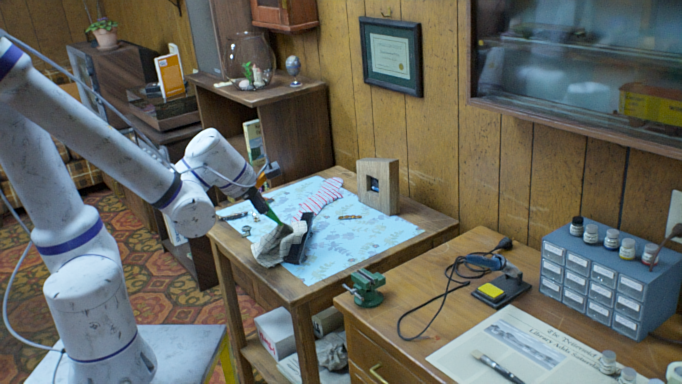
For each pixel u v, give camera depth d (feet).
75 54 11.355
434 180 6.019
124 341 4.219
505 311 4.332
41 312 9.215
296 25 6.637
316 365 5.306
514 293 4.485
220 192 8.822
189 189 4.357
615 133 3.700
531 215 5.081
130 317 4.284
